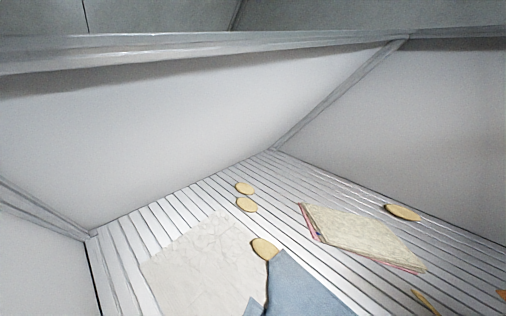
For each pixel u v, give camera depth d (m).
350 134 0.666
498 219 0.478
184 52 0.162
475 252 0.476
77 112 0.189
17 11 0.548
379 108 0.579
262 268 0.460
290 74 0.364
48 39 0.107
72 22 0.637
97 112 0.202
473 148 0.467
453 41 0.433
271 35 0.201
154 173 0.439
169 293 0.422
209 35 0.161
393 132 0.574
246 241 0.523
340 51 0.393
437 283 0.420
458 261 0.459
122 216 0.616
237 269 0.460
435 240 0.507
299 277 0.439
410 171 0.577
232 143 0.556
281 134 0.817
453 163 0.502
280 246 0.508
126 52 0.142
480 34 0.393
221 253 0.496
